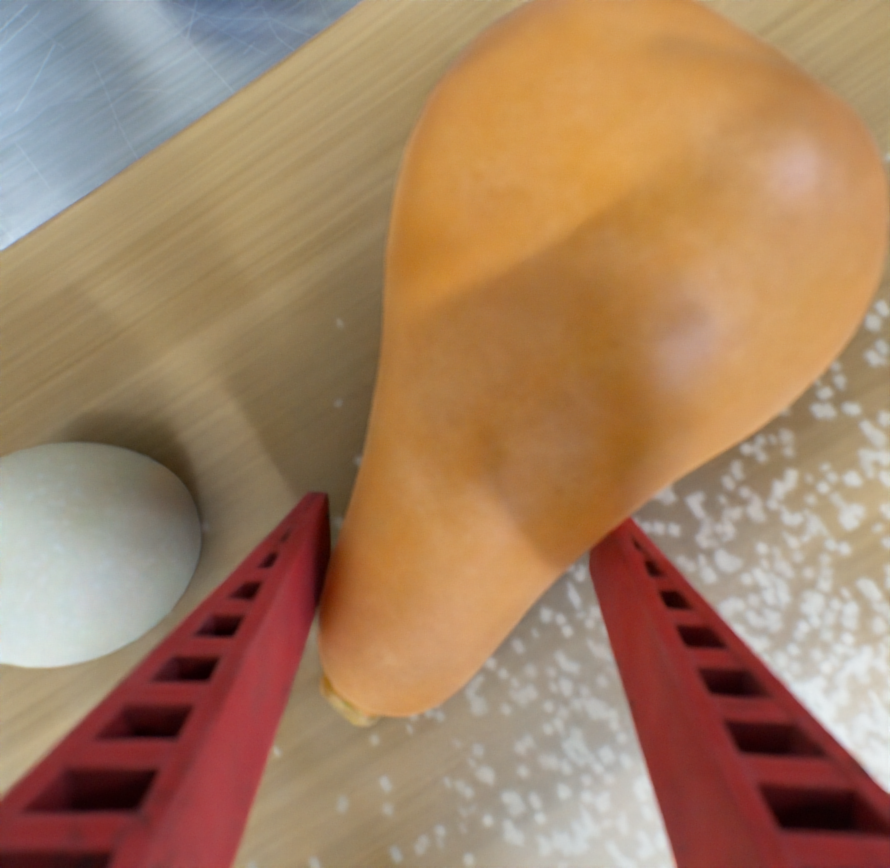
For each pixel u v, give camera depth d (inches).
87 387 5.81
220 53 6.97
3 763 5.76
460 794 5.34
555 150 2.82
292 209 5.68
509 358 3.12
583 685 5.27
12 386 5.89
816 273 2.90
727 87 2.74
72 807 2.69
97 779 2.64
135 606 4.80
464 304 3.16
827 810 2.63
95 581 4.55
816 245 2.84
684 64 2.79
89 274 5.85
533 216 2.86
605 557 4.59
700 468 5.23
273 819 5.49
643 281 2.78
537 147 2.85
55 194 7.11
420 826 5.36
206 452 5.68
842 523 5.11
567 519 3.64
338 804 5.44
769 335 2.97
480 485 3.52
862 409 5.13
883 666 5.00
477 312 3.12
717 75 2.77
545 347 3.01
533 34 3.03
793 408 5.18
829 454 5.14
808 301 2.95
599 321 2.88
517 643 5.33
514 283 2.97
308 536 4.39
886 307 5.10
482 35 3.33
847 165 2.88
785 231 2.76
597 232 2.77
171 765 2.61
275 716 3.72
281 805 5.49
